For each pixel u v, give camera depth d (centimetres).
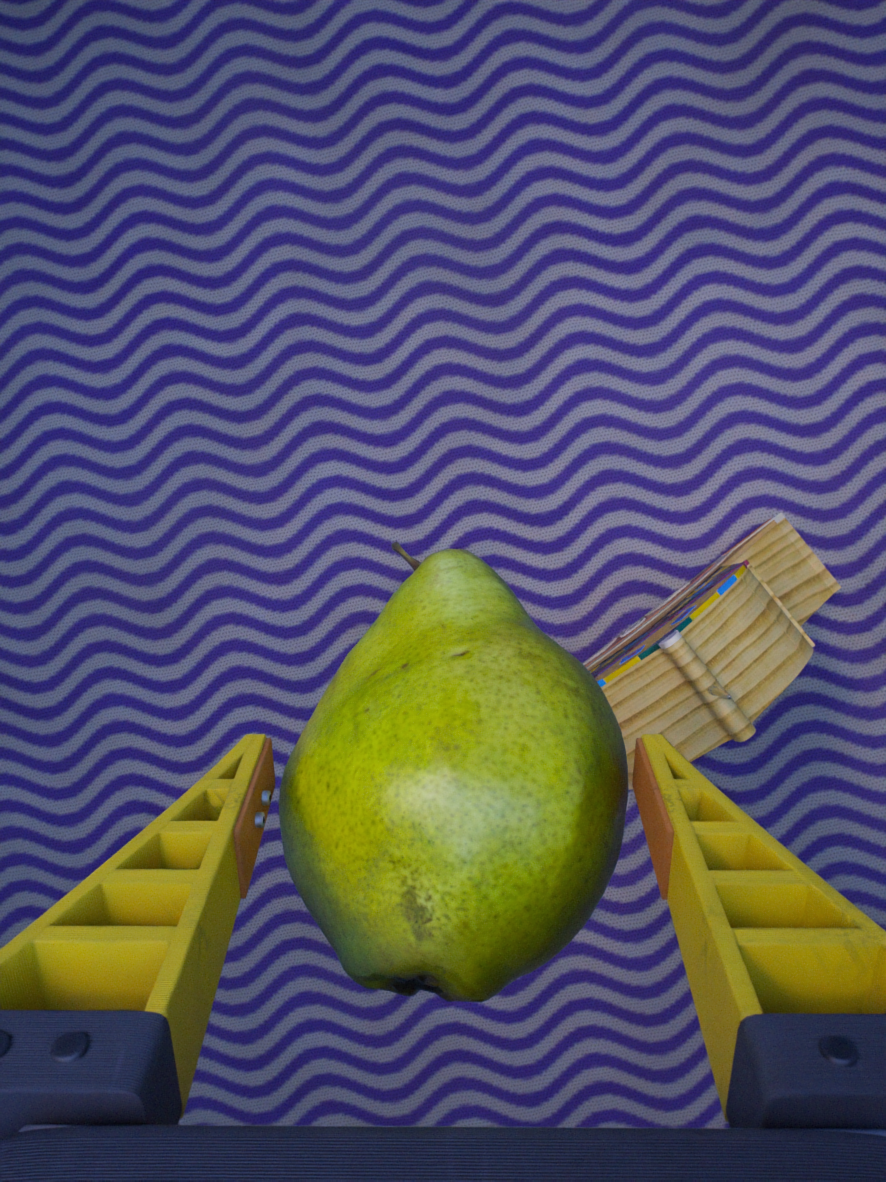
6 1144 10.9
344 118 54.0
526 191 53.2
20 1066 12.1
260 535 54.4
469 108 53.5
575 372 53.0
